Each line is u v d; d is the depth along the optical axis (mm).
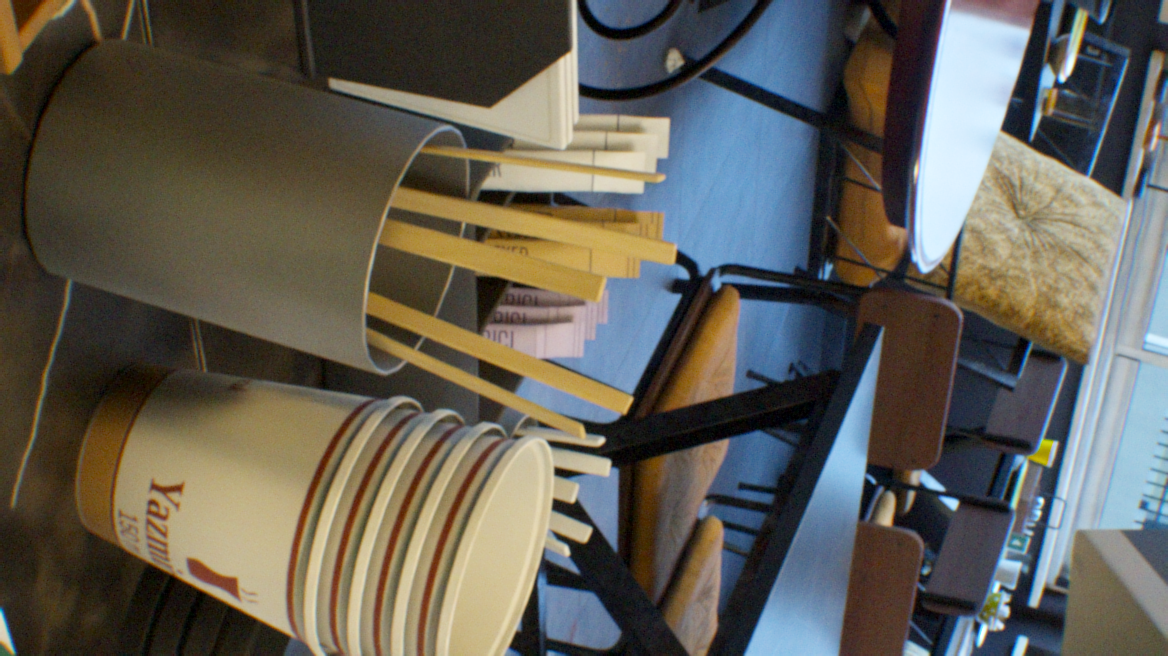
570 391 573
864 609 4189
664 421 3334
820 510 3302
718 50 3593
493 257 528
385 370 565
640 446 3314
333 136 545
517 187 745
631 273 775
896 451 3868
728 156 5645
